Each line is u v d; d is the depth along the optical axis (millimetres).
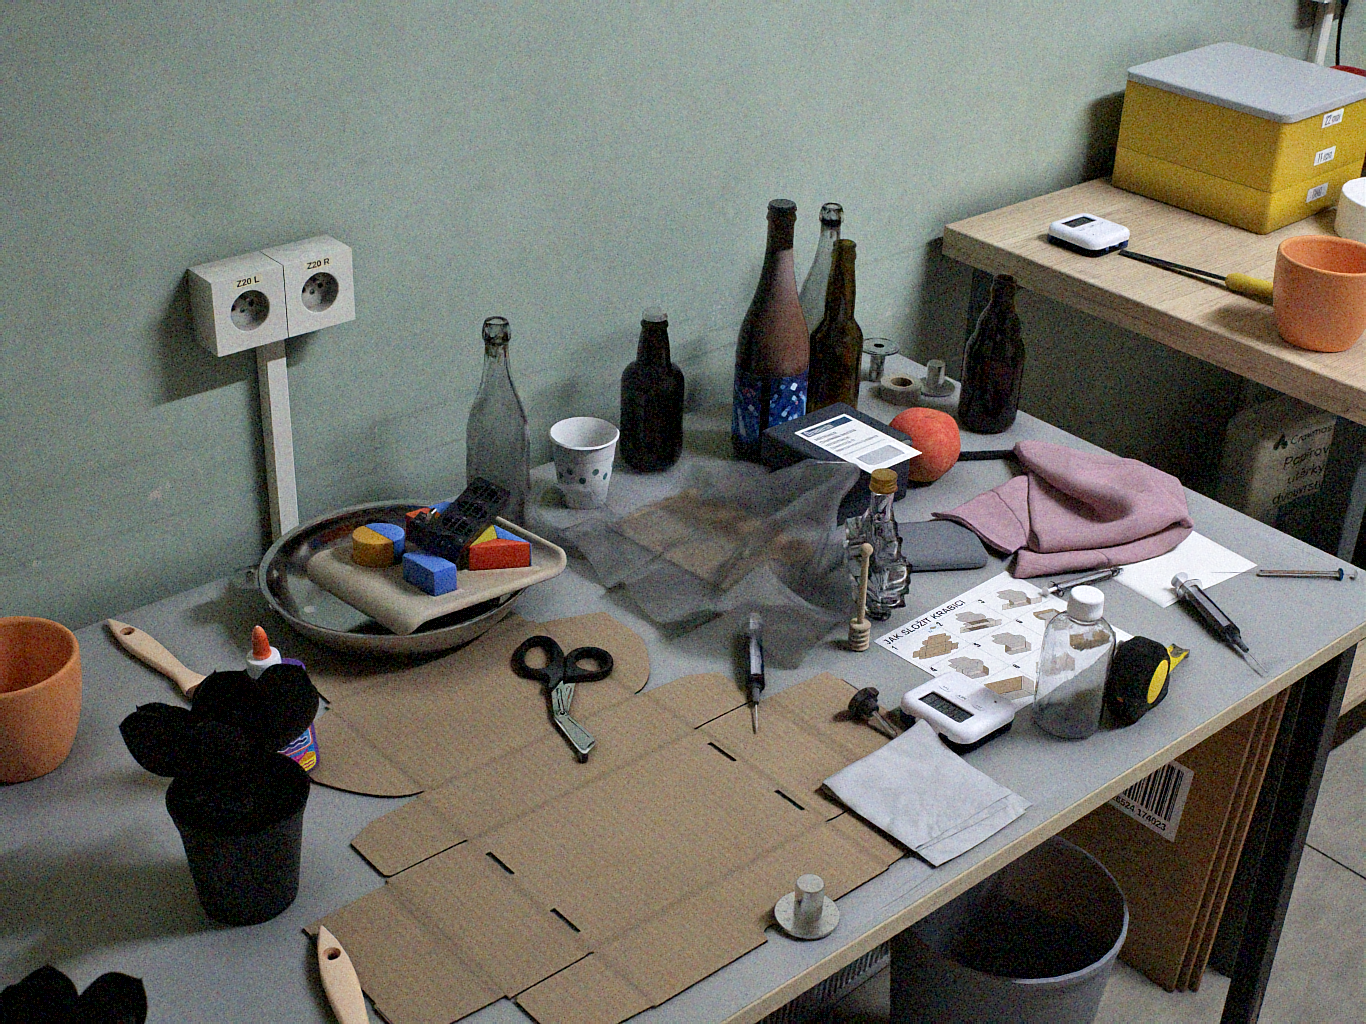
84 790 1487
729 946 1350
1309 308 1969
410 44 1703
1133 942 2364
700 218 2047
